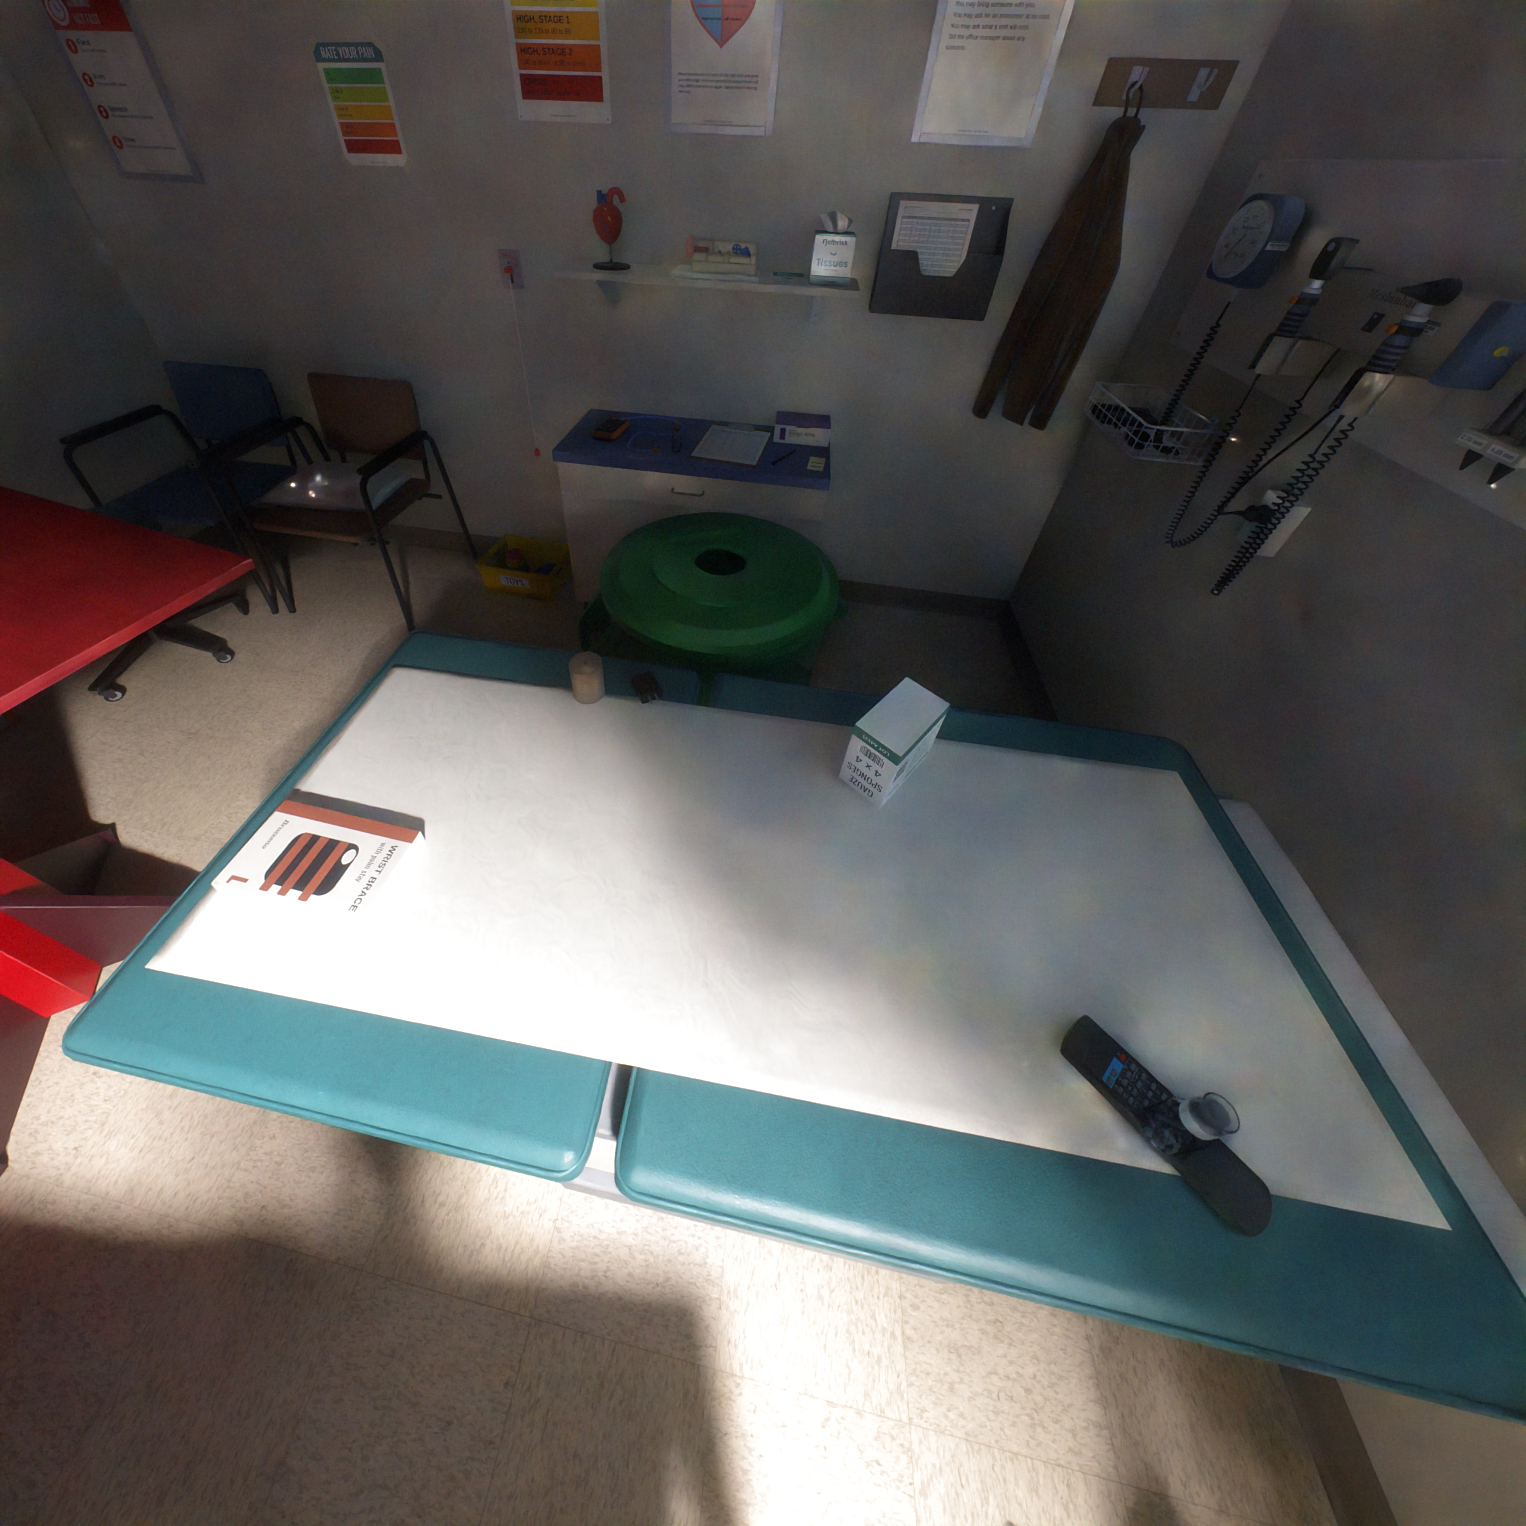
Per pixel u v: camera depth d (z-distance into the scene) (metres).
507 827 0.798
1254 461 1.120
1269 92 1.299
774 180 1.623
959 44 1.389
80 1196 1.015
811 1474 0.826
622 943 0.686
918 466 2.063
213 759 1.733
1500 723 0.758
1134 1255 0.503
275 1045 0.598
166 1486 0.801
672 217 1.719
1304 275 1.120
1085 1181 0.539
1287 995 0.668
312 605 2.319
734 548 1.412
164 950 0.663
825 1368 0.898
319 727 1.841
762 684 1.032
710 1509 0.801
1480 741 0.776
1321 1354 0.467
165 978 0.642
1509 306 0.739
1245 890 0.764
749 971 0.667
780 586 1.290
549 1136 0.550
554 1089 0.578
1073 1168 0.546
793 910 0.723
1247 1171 0.536
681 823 0.812
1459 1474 0.705
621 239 1.777
